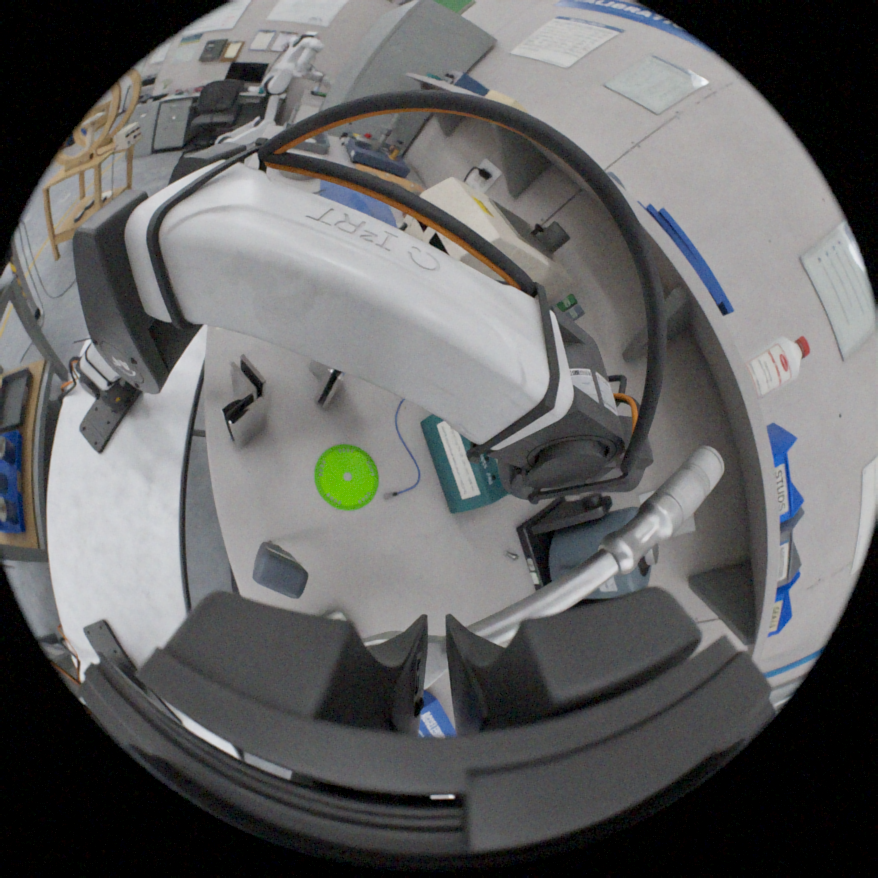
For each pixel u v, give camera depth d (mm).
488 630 97
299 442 331
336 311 81
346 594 284
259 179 65
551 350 98
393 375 106
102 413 207
